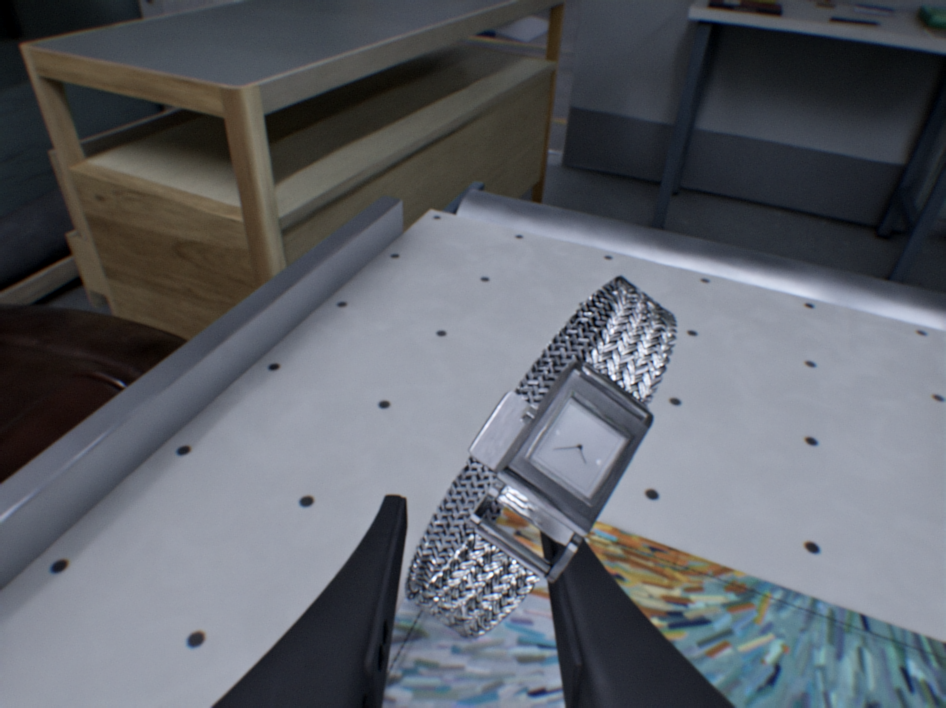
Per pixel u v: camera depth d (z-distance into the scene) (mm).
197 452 320
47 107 1116
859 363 402
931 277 2134
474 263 483
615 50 2442
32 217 1733
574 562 110
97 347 908
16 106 1807
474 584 106
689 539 290
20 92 1806
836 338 424
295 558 274
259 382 364
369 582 105
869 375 393
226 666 235
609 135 2632
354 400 356
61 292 1844
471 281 462
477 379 375
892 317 470
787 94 2289
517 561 105
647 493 311
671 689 82
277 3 1461
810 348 413
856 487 319
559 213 560
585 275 476
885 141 2243
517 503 104
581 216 557
